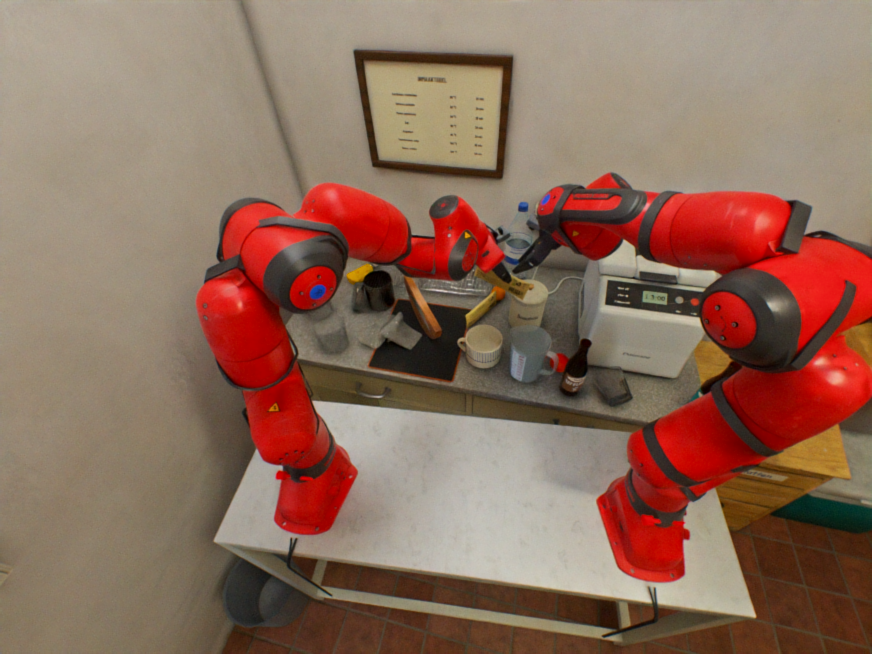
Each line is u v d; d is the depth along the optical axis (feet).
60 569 2.824
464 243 2.783
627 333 3.536
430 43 3.525
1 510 2.426
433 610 4.725
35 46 2.244
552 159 4.029
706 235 1.693
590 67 3.390
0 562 2.427
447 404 4.221
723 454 1.927
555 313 4.475
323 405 3.774
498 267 3.296
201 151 3.445
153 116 2.978
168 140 3.127
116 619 3.335
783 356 1.445
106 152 2.696
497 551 2.921
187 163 3.327
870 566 5.293
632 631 4.267
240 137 3.861
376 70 3.763
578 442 3.466
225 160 3.722
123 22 2.674
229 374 2.078
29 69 2.234
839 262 1.458
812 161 3.530
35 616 2.709
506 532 3.004
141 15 2.781
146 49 2.851
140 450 3.310
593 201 2.228
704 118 3.476
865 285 1.432
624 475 3.267
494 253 3.051
